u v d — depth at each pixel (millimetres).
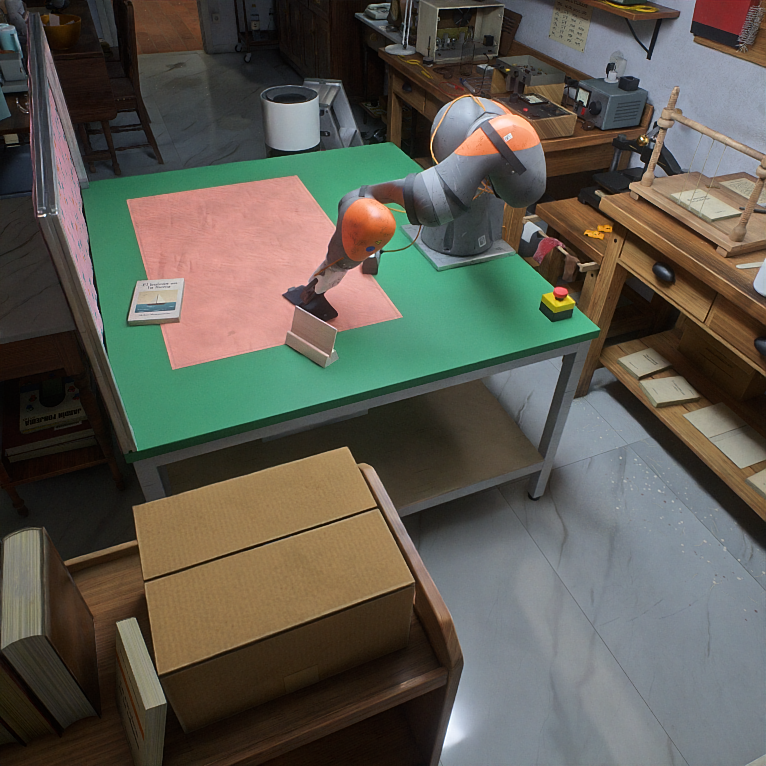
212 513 903
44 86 1472
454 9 3425
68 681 789
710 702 1773
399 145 3900
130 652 748
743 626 1946
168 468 2046
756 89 2277
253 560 848
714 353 2456
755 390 2397
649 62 2687
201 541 868
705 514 2262
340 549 865
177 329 1718
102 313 1763
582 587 2030
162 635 767
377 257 1965
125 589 1006
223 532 880
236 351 1655
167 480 2305
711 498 2318
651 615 1964
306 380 1579
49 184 1089
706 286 1908
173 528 883
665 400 2362
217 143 4684
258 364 1619
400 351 1676
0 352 1747
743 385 2366
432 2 3278
